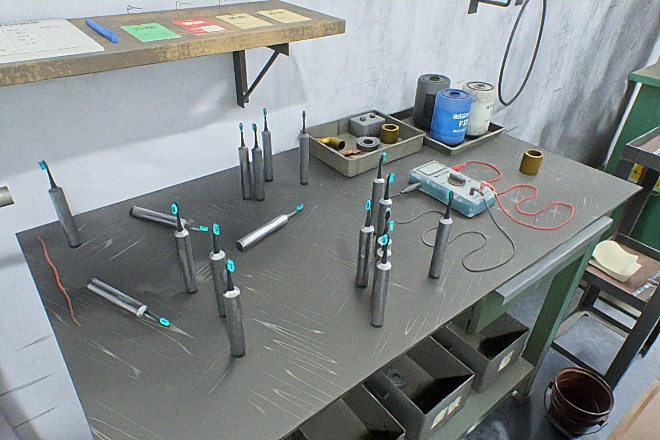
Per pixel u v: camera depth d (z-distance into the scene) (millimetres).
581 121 2386
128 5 774
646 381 1601
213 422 579
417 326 717
